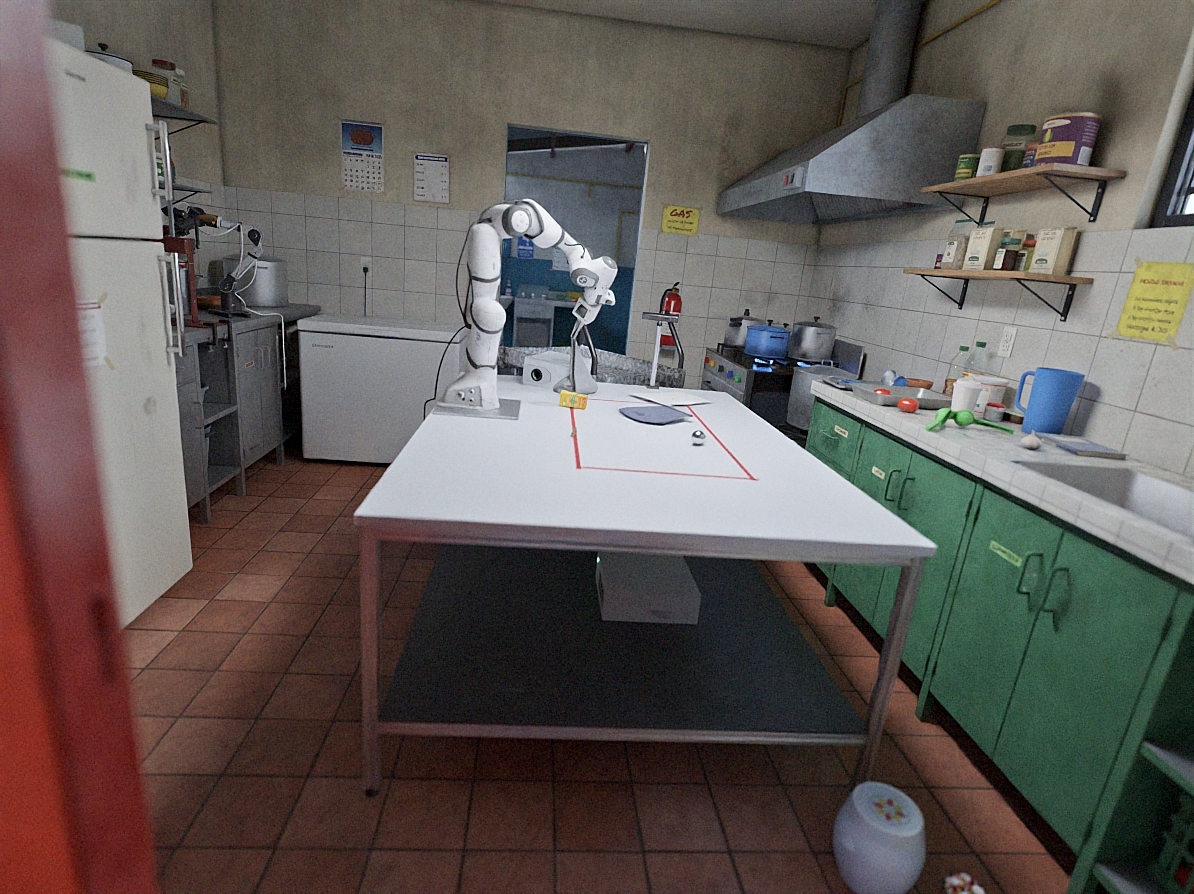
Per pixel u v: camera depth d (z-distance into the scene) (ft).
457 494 4.960
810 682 5.898
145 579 7.059
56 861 1.317
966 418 6.993
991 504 5.856
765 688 5.750
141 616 7.218
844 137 8.946
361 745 5.670
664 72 12.928
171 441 7.389
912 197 9.199
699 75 12.990
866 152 8.981
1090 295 7.019
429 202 13.293
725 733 5.214
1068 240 7.158
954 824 5.427
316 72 12.486
